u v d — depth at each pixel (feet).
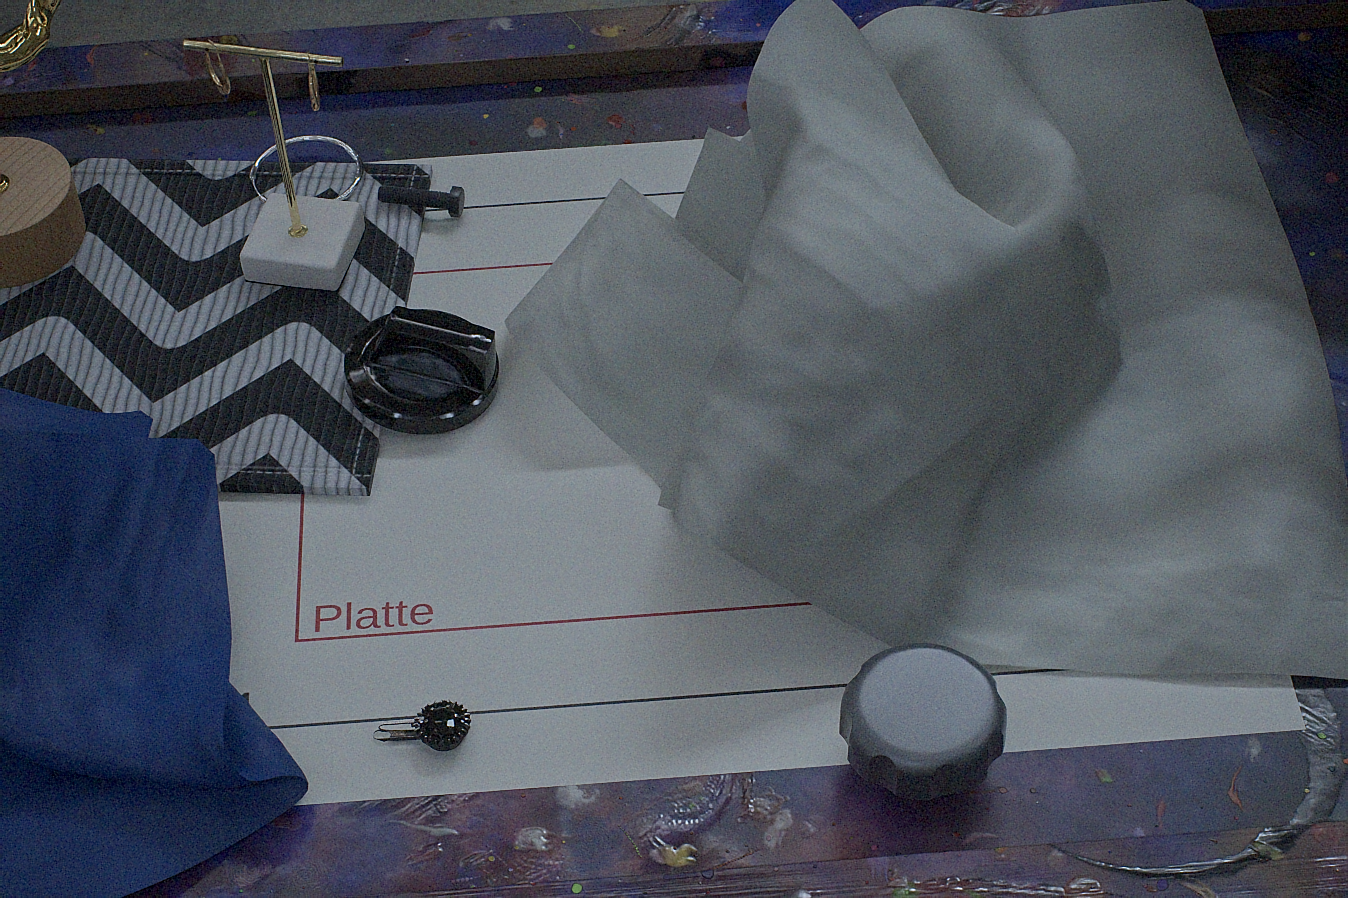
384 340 2.559
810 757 2.288
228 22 7.548
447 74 2.933
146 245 2.761
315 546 2.477
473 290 2.715
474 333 2.550
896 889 2.146
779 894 2.146
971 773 2.187
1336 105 2.877
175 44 2.957
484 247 2.760
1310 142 2.836
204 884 2.217
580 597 2.423
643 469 2.532
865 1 2.970
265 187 2.819
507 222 2.786
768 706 2.328
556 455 2.548
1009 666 2.350
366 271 2.721
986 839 2.223
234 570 2.459
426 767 2.294
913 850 2.218
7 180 2.717
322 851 2.237
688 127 2.886
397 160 2.863
